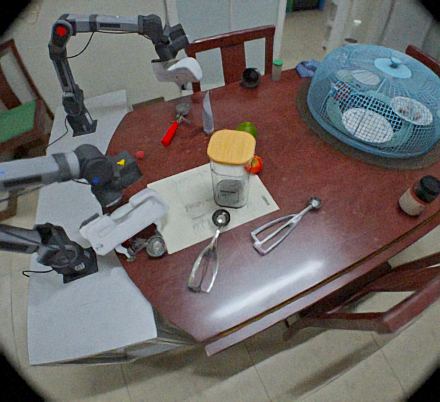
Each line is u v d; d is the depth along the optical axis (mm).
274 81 1034
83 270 599
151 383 1023
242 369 1056
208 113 767
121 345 517
